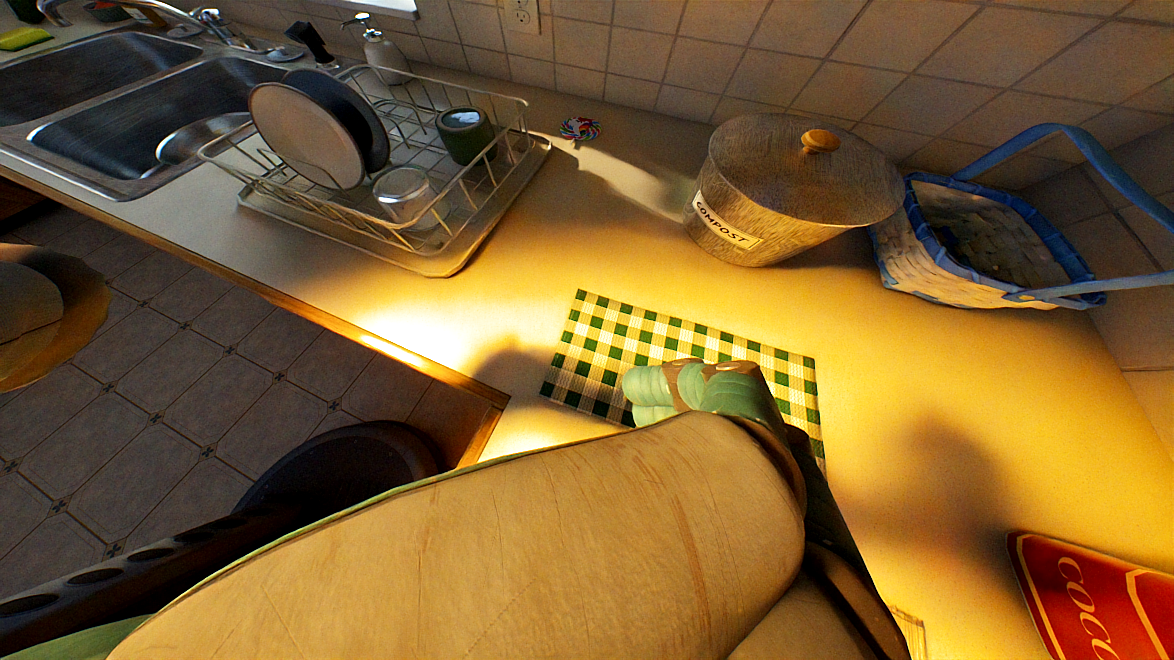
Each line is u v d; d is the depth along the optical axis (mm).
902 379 374
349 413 1031
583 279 451
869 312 425
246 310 1242
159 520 871
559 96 748
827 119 585
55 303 133
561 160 608
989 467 324
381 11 731
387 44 706
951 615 263
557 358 382
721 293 440
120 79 971
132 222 506
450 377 370
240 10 939
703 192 418
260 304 1257
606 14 569
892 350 395
